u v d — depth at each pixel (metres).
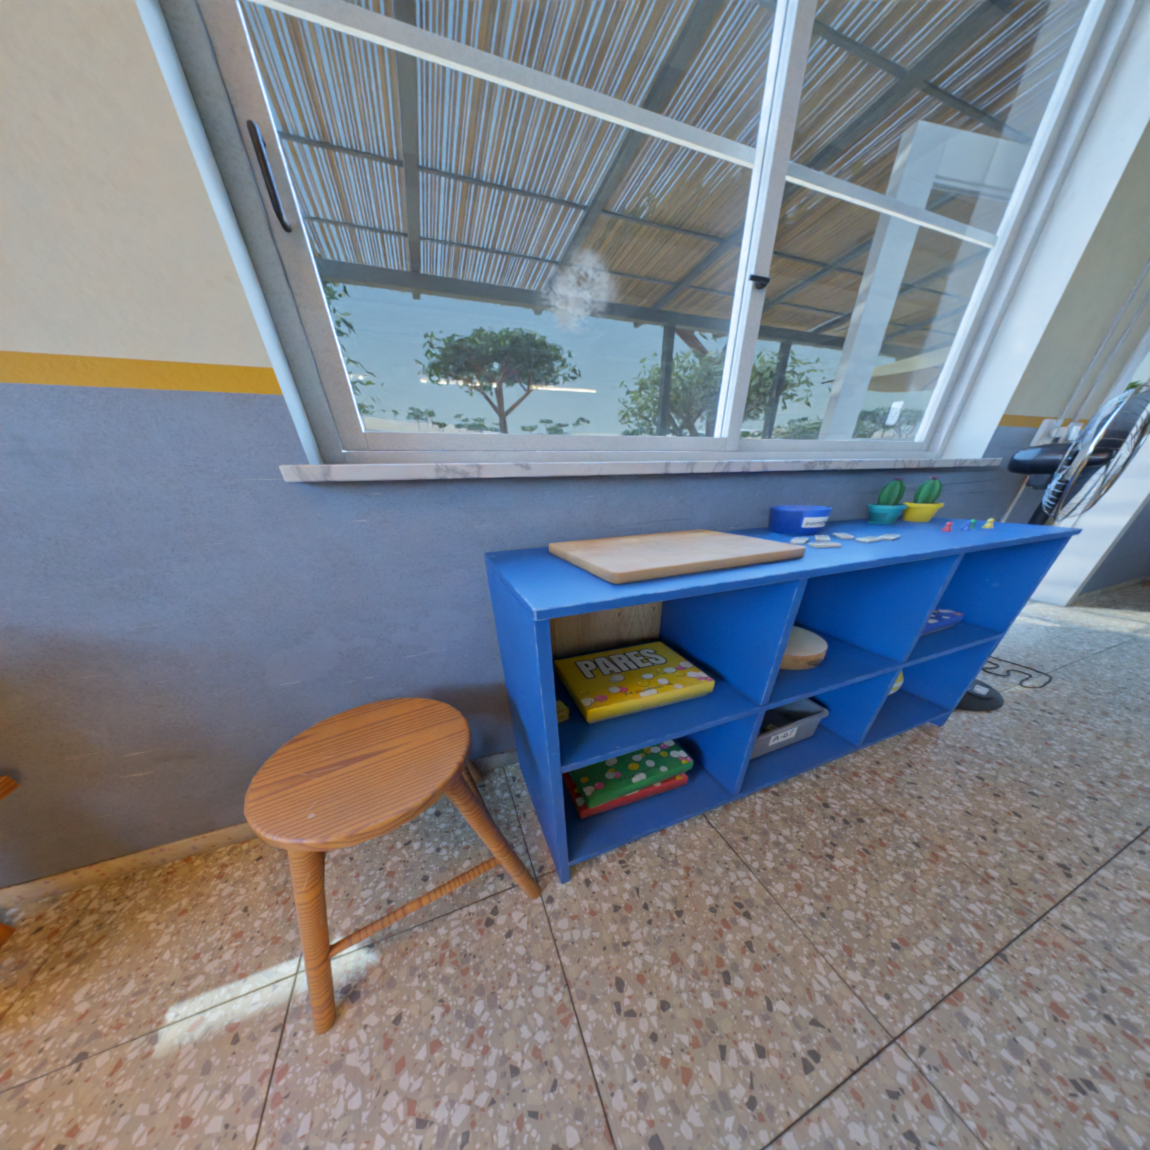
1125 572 2.176
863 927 0.630
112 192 0.381
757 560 0.550
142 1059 0.503
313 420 0.598
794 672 0.776
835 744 0.953
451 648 0.776
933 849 0.756
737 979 0.569
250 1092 0.474
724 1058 0.493
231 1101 0.467
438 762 0.546
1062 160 0.876
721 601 0.702
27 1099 0.472
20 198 0.365
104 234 0.391
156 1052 0.509
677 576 0.498
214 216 0.411
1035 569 0.861
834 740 0.967
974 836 0.781
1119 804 0.846
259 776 0.528
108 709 0.599
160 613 0.564
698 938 0.620
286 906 0.680
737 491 0.856
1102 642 1.611
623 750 0.573
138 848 0.730
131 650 0.573
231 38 0.421
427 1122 0.449
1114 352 1.123
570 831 0.736
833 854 0.750
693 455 0.880
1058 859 0.731
